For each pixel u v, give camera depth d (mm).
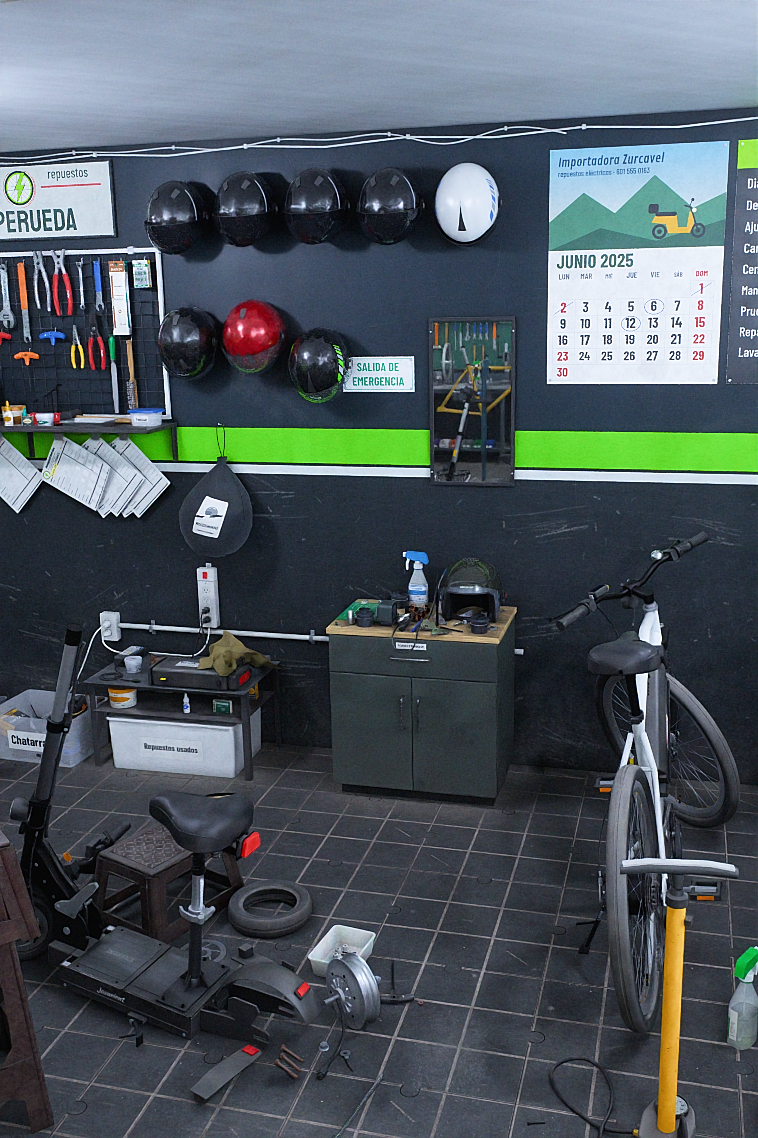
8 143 4148
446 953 3169
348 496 4350
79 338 4465
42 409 4606
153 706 4456
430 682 3972
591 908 3386
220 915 3388
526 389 4076
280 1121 2534
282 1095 2616
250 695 4502
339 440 4306
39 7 2258
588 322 3962
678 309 3874
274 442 4377
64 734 2920
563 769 4379
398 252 4079
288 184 4124
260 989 3020
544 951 3169
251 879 3595
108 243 4360
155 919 3186
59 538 4728
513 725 4350
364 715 4070
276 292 4233
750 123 3683
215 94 3247
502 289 4014
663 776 3234
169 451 4502
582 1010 2905
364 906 3422
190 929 2853
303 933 3283
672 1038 2360
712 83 3230
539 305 3994
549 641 4279
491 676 3908
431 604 4305
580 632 4239
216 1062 2734
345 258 4134
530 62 2888
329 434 4311
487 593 3985
